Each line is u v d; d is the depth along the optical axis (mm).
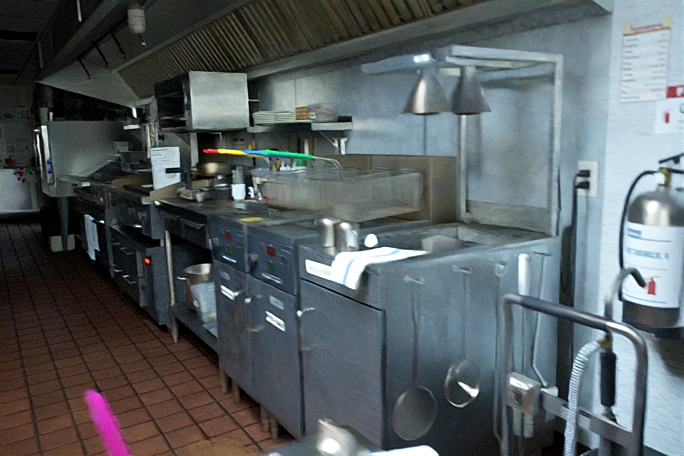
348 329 1649
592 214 1874
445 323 1646
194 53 4376
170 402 2735
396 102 2677
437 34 2338
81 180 5169
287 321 1995
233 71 4066
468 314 1694
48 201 9342
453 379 1693
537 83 1999
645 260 1535
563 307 1246
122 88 6577
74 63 6275
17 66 7169
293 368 1997
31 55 6304
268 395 2218
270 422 2352
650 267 1528
